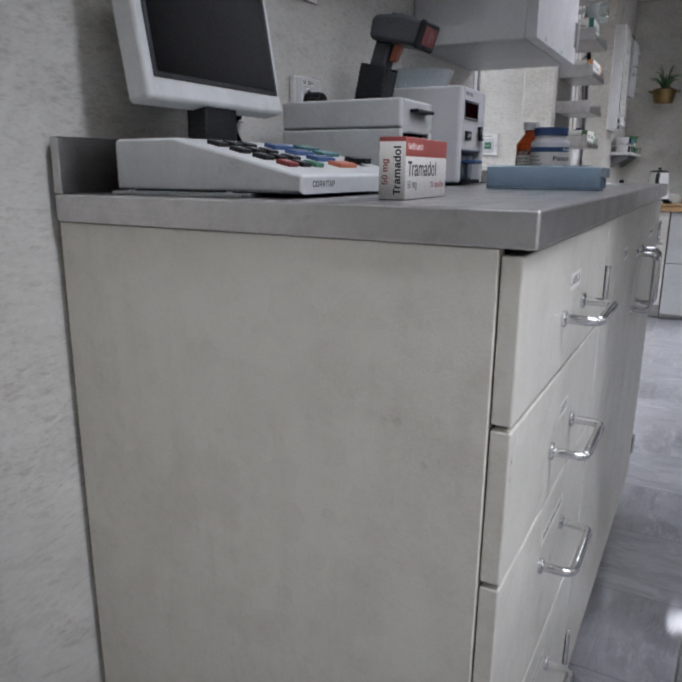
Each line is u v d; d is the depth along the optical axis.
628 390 1.537
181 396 0.700
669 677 1.283
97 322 0.738
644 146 4.856
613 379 1.199
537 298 0.556
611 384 1.179
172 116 0.876
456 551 0.579
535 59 1.639
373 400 0.587
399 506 0.598
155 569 0.782
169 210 0.648
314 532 0.652
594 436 0.732
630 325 1.368
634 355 1.563
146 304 0.696
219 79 0.780
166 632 0.797
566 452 0.694
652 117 4.790
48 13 0.699
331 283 0.582
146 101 0.700
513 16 1.381
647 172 4.883
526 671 0.768
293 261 0.596
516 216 0.489
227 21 0.798
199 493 0.718
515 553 0.613
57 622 0.813
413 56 1.507
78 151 0.729
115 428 0.762
